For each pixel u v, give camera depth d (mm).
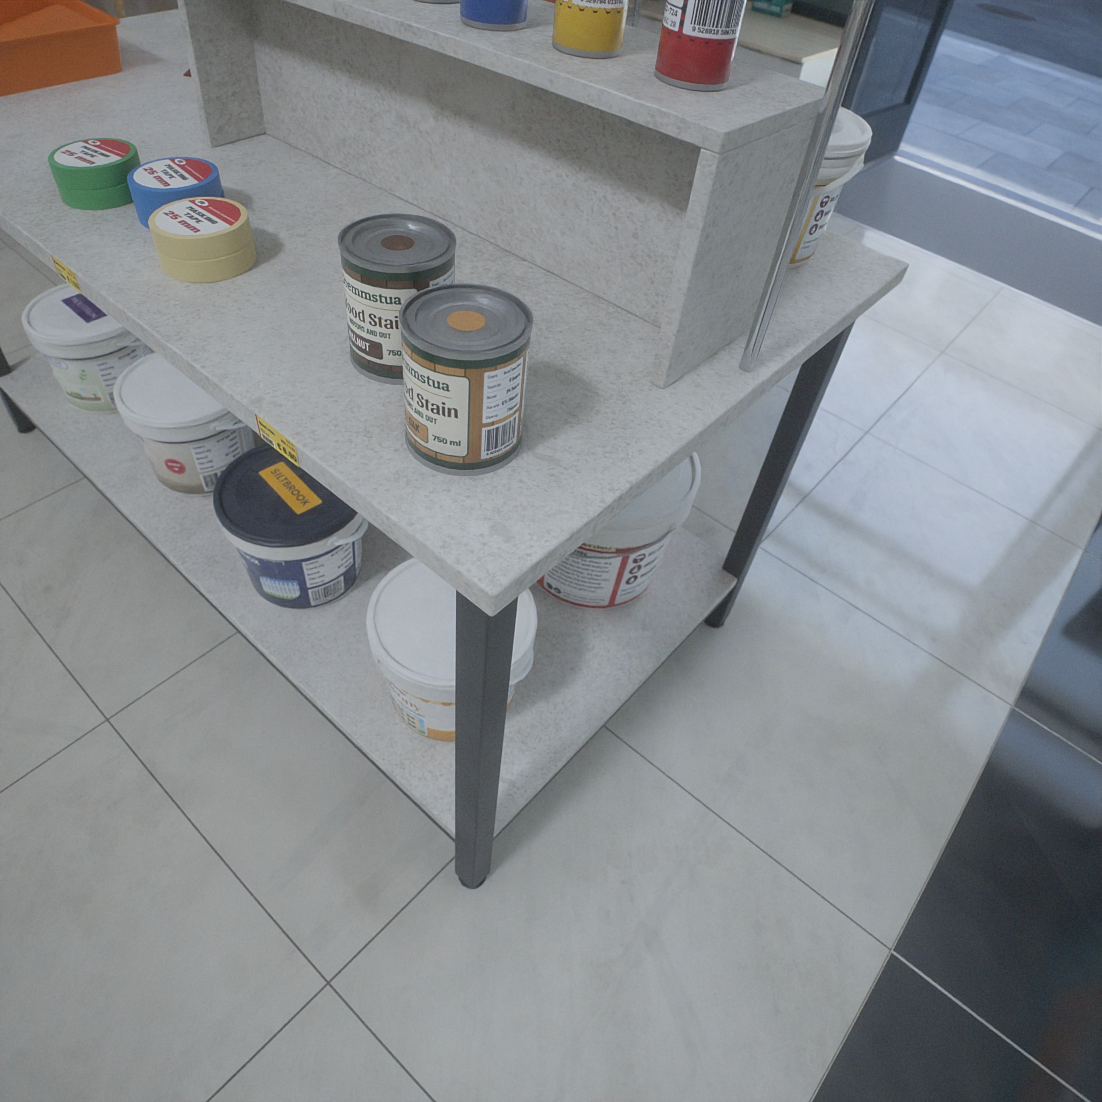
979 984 1114
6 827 1143
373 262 625
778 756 1355
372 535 1412
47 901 1078
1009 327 2530
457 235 920
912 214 3118
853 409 2104
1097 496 1948
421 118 878
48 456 1703
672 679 1447
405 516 593
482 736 790
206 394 1337
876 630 1572
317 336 749
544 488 628
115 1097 927
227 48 984
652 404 720
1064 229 3210
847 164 836
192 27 935
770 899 1181
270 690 1354
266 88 1038
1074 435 2129
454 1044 1011
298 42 945
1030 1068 1037
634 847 1221
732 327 787
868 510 1823
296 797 1227
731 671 1471
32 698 1296
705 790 1299
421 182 935
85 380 1502
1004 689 1497
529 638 1041
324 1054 988
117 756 1242
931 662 1528
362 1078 973
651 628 1323
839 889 1200
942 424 2098
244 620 1259
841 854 1240
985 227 3113
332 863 1161
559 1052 1015
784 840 1249
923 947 1146
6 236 2368
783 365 791
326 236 891
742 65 697
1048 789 1351
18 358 1939
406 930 1106
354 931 1098
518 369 581
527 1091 981
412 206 964
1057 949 1156
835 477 1896
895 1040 1054
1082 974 1131
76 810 1174
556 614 1326
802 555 1701
